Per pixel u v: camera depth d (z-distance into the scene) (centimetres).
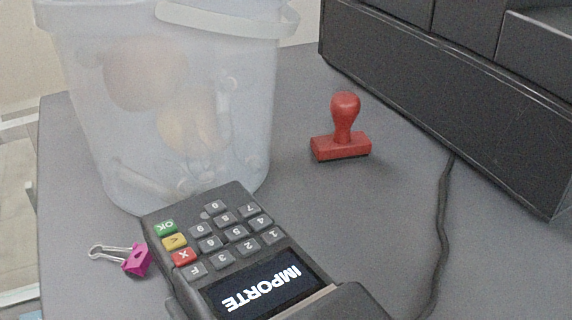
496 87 34.7
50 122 46.8
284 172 39.7
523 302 27.3
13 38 205.9
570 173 29.7
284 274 23.8
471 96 37.6
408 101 46.2
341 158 41.3
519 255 31.1
